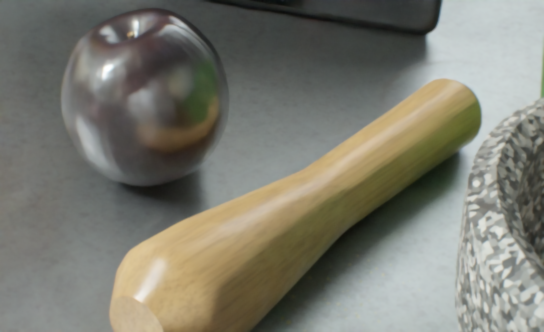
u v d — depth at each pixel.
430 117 0.479
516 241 0.292
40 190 0.466
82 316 0.412
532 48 0.590
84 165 0.481
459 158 0.508
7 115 0.504
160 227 0.454
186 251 0.379
